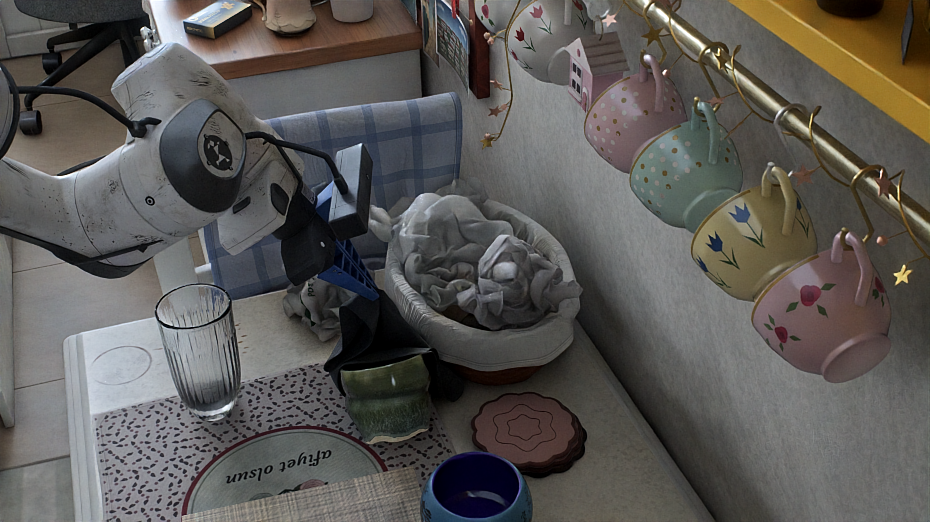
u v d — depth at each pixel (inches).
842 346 27.36
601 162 49.37
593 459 46.26
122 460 46.67
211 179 36.53
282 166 40.79
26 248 112.26
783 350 28.46
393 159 58.63
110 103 137.95
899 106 21.92
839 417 35.21
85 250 37.89
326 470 45.99
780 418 38.81
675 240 43.85
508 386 50.05
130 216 36.86
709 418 44.20
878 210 31.14
